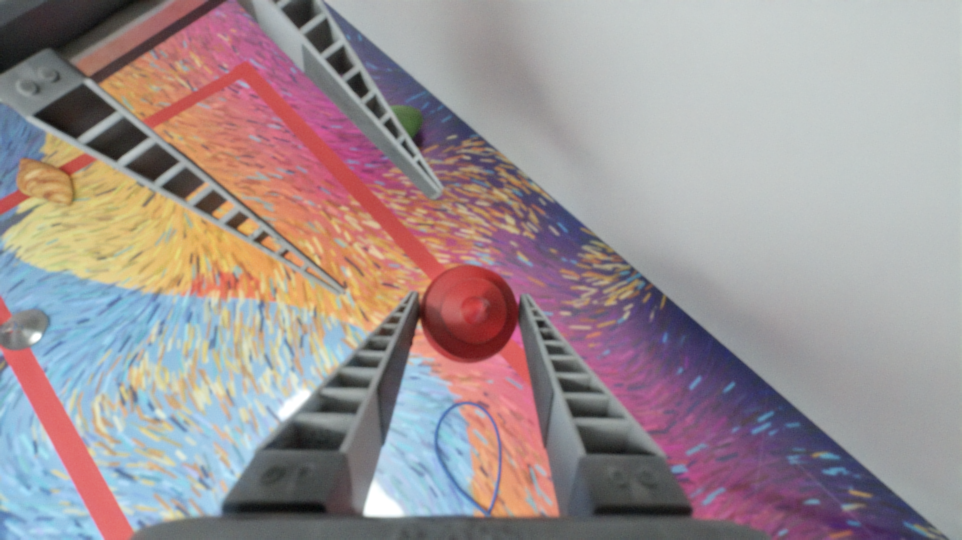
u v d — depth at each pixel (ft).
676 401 1.777
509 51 1.607
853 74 0.828
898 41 0.744
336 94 0.517
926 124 0.794
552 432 0.358
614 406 0.335
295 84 2.420
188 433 1.681
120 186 2.123
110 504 1.577
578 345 1.861
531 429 1.719
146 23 0.422
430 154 2.249
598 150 1.607
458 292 0.545
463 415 1.733
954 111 0.751
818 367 1.499
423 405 1.745
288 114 2.331
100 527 1.548
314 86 2.417
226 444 1.668
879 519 1.622
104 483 1.604
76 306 1.873
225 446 1.665
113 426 1.684
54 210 2.060
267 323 1.865
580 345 1.861
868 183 0.946
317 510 0.232
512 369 1.812
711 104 1.109
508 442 1.697
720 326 1.797
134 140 0.431
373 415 0.338
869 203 0.974
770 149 1.069
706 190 1.329
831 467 1.691
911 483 1.546
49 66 0.360
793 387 1.697
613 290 1.968
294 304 1.902
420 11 1.901
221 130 2.277
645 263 1.912
